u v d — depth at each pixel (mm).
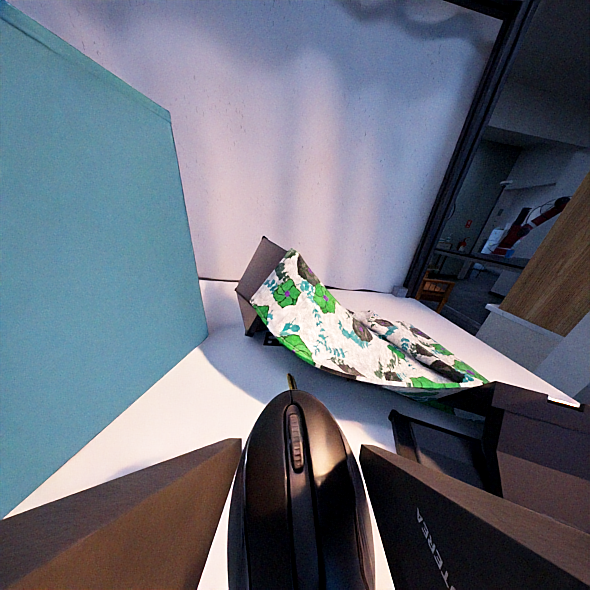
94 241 157
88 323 162
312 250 618
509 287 3396
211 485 58
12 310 121
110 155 158
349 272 664
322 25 398
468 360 372
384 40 421
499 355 401
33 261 126
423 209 596
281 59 424
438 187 576
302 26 397
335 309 284
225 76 427
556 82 2152
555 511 139
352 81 455
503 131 2471
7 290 118
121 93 159
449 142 526
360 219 589
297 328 234
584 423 147
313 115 461
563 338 755
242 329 380
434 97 472
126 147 168
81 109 137
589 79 2064
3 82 105
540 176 3360
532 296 858
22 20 108
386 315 522
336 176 546
